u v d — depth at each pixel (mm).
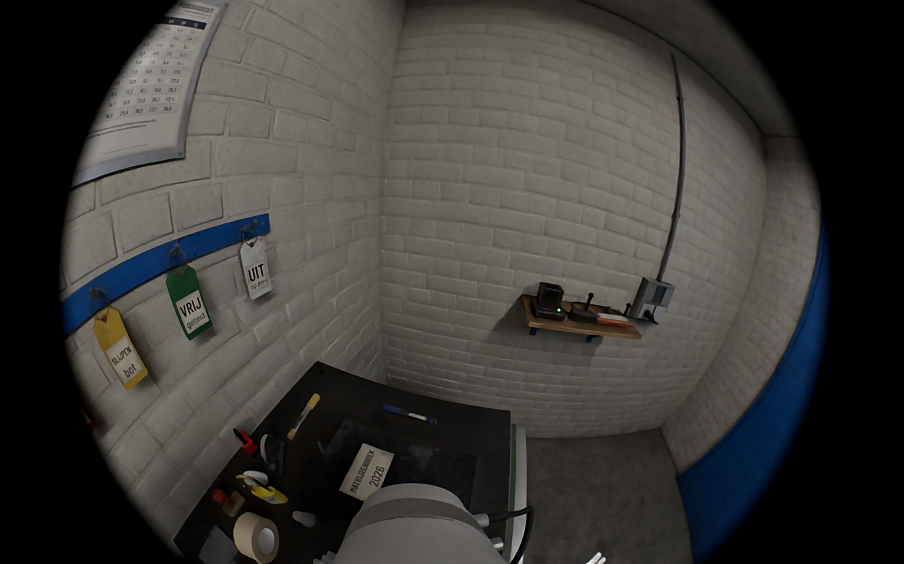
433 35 525
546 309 698
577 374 974
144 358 90
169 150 96
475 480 313
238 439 222
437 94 642
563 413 1103
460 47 539
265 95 229
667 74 319
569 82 517
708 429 513
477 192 765
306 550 113
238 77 149
